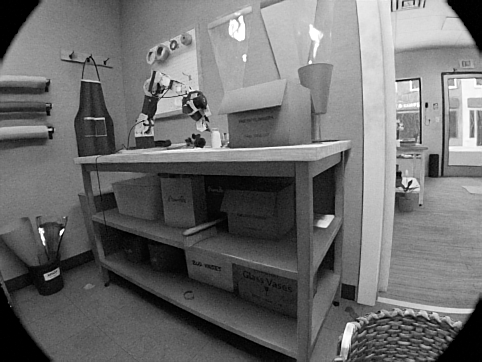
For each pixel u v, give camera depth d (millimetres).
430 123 4516
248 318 927
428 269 1432
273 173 693
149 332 1099
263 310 970
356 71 1075
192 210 1079
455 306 1035
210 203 1338
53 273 1386
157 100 1190
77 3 1659
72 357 892
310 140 856
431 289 1227
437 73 4282
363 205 1140
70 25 1645
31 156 1501
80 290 1450
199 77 1559
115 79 2031
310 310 699
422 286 1271
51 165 1622
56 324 1103
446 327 628
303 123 794
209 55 1522
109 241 1682
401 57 4603
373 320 731
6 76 1235
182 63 1628
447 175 4480
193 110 1099
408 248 1757
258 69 1350
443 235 1892
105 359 913
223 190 1263
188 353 971
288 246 870
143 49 1875
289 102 696
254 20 1312
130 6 1902
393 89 1109
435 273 1373
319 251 813
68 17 1619
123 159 1050
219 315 954
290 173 664
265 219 925
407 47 4272
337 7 1065
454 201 2794
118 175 2101
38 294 1363
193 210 1076
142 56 1894
